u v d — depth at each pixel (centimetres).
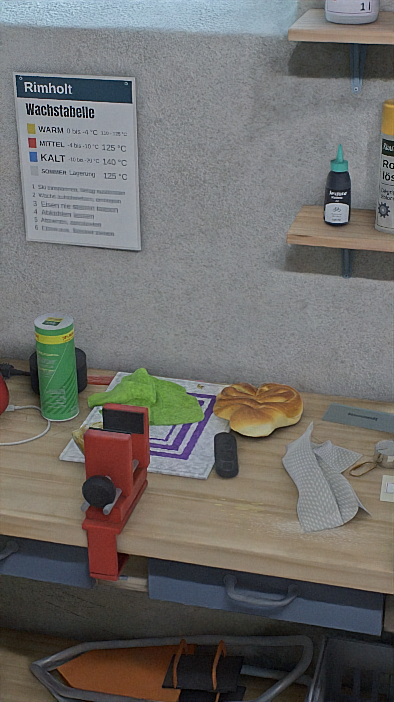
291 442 188.7
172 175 194.3
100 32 187.0
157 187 195.9
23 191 201.8
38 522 169.4
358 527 166.3
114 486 162.4
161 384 202.8
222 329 204.7
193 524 167.4
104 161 195.2
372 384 201.6
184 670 224.2
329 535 164.6
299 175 188.3
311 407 199.6
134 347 210.9
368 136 182.8
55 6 194.9
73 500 173.6
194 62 184.9
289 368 204.7
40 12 193.8
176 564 173.6
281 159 188.0
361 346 199.5
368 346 199.2
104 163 195.4
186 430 191.8
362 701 223.6
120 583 180.6
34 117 195.1
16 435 191.7
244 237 196.2
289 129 185.8
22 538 179.5
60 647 242.5
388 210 174.7
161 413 196.4
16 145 200.0
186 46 184.1
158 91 189.0
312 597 169.6
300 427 193.2
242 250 197.0
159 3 192.4
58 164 197.7
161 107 190.0
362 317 196.7
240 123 187.6
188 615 235.5
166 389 200.4
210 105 187.4
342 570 158.7
